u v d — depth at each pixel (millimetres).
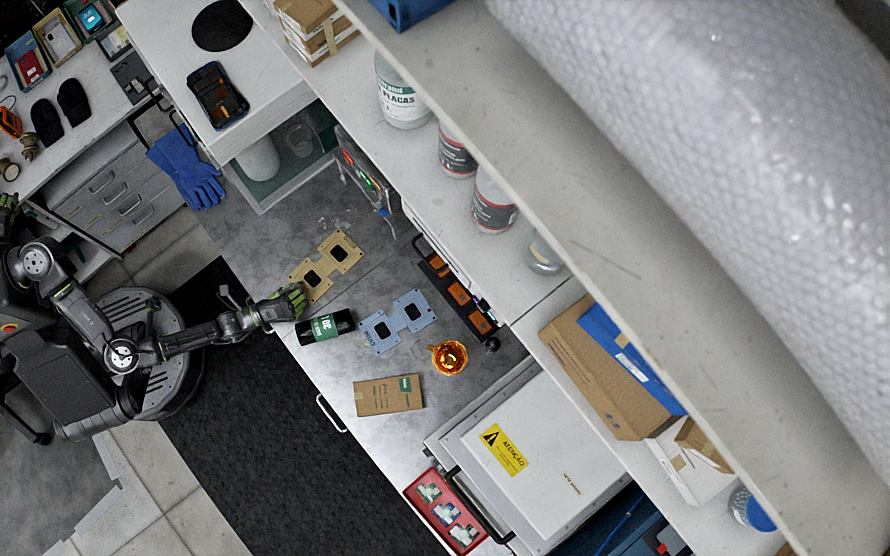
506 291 1155
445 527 1595
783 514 478
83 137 1800
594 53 409
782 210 367
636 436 980
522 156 537
